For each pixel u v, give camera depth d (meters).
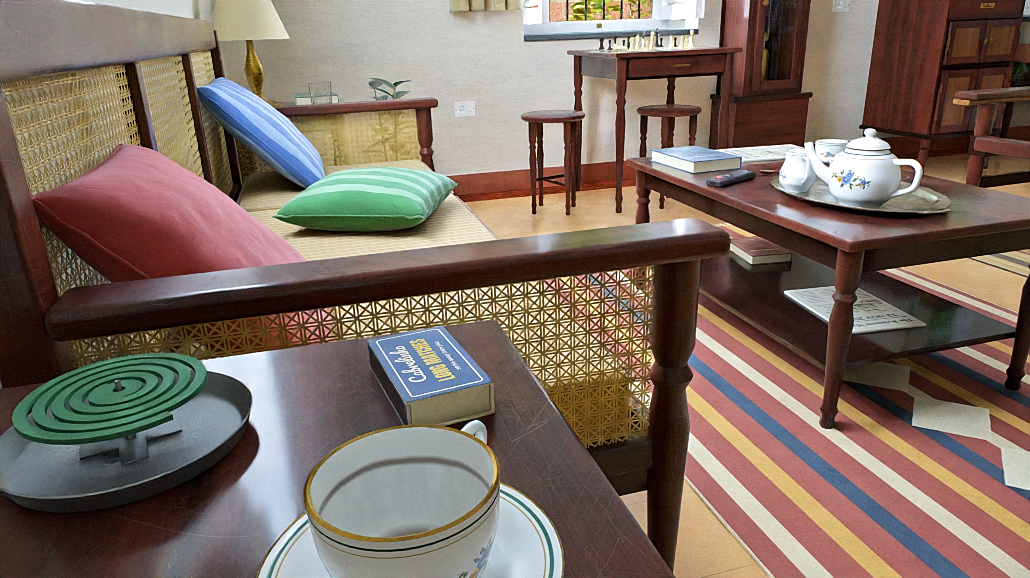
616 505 0.391
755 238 2.253
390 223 1.523
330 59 3.391
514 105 3.713
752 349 1.875
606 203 3.492
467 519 0.282
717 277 2.003
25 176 0.625
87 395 0.451
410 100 2.429
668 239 0.767
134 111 1.144
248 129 1.884
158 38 1.315
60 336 0.621
